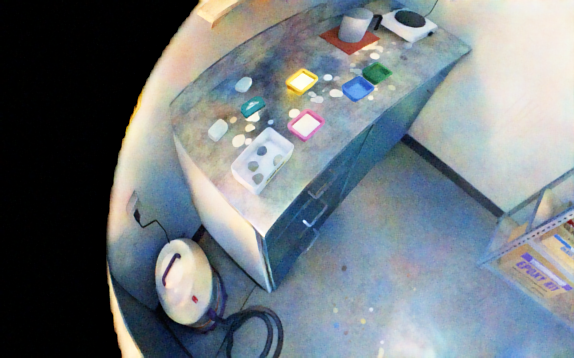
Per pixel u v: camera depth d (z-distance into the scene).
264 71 0.751
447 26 1.351
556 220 1.535
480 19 1.271
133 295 0.520
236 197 0.633
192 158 0.555
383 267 1.760
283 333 1.315
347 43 0.979
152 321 0.643
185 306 0.721
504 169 1.990
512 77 1.487
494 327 2.026
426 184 2.098
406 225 1.924
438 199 2.112
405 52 1.133
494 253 1.923
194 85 0.483
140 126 0.272
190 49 0.332
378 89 0.996
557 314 2.215
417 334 1.739
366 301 1.643
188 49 0.320
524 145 1.797
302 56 0.854
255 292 1.302
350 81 0.905
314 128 0.798
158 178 0.557
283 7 0.648
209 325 1.006
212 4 0.220
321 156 0.812
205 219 0.973
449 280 1.964
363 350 1.543
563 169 1.818
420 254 1.914
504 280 2.100
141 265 0.585
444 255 2.002
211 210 0.795
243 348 1.168
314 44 0.896
